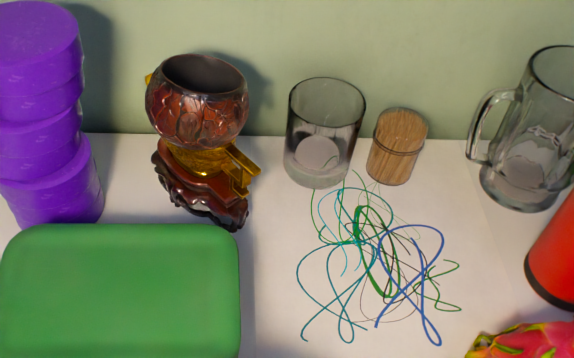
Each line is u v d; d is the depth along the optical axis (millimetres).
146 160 635
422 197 613
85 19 566
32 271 456
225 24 571
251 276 541
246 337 499
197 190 564
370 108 654
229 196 539
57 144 468
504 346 441
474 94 641
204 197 562
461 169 643
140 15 563
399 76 621
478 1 556
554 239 501
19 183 487
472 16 568
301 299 526
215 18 566
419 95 641
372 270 550
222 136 481
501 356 442
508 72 619
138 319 432
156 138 659
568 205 483
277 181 621
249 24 572
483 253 568
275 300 524
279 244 566
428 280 544
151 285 452
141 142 653
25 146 454
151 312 436
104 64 605
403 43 590
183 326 430
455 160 652
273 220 585
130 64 606
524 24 575
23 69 404
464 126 676
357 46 592
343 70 614
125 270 460
